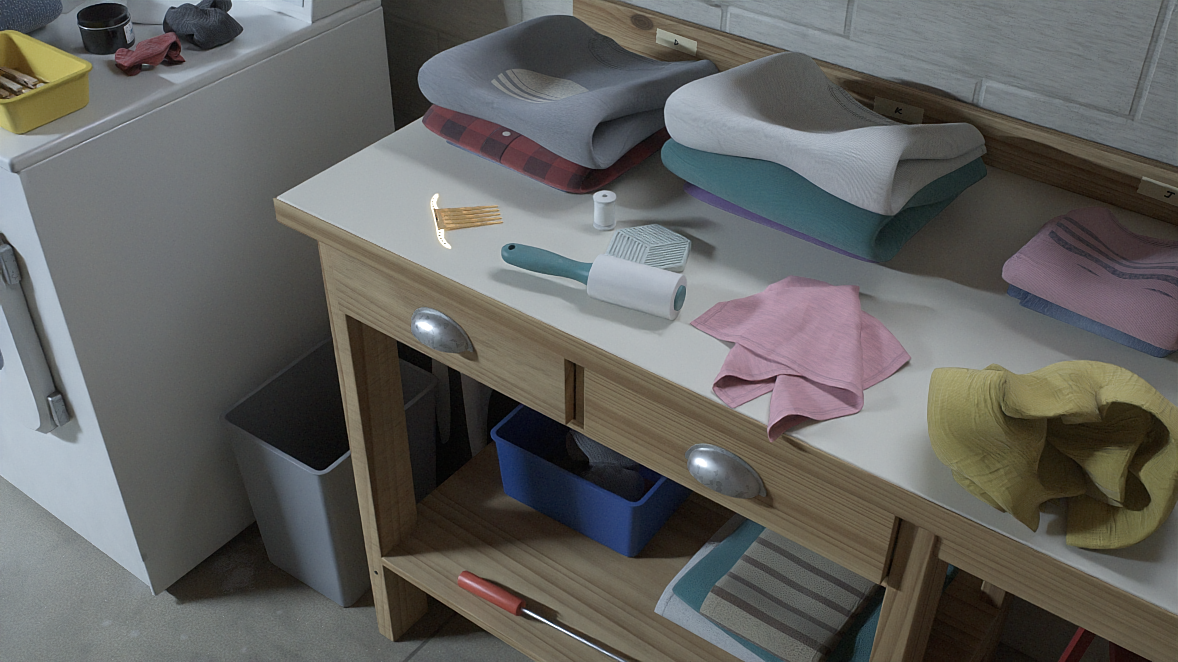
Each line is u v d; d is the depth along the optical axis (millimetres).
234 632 2135
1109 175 1546
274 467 2023
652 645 1850
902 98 1671
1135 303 1272
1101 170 1549
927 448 1202
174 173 1849
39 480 2228
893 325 1360
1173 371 1298
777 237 1501
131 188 1795
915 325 1360
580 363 1355
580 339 1339
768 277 1433
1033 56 1569
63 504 2250
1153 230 1518
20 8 1853
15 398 1976
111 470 1972
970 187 1598
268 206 2035
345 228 1515
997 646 2065
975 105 1656
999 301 1397
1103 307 1284
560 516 2033
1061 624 2015
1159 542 1104
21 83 1784
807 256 1468
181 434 2066
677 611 1872
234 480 2219
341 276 1620
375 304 1604
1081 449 1114
